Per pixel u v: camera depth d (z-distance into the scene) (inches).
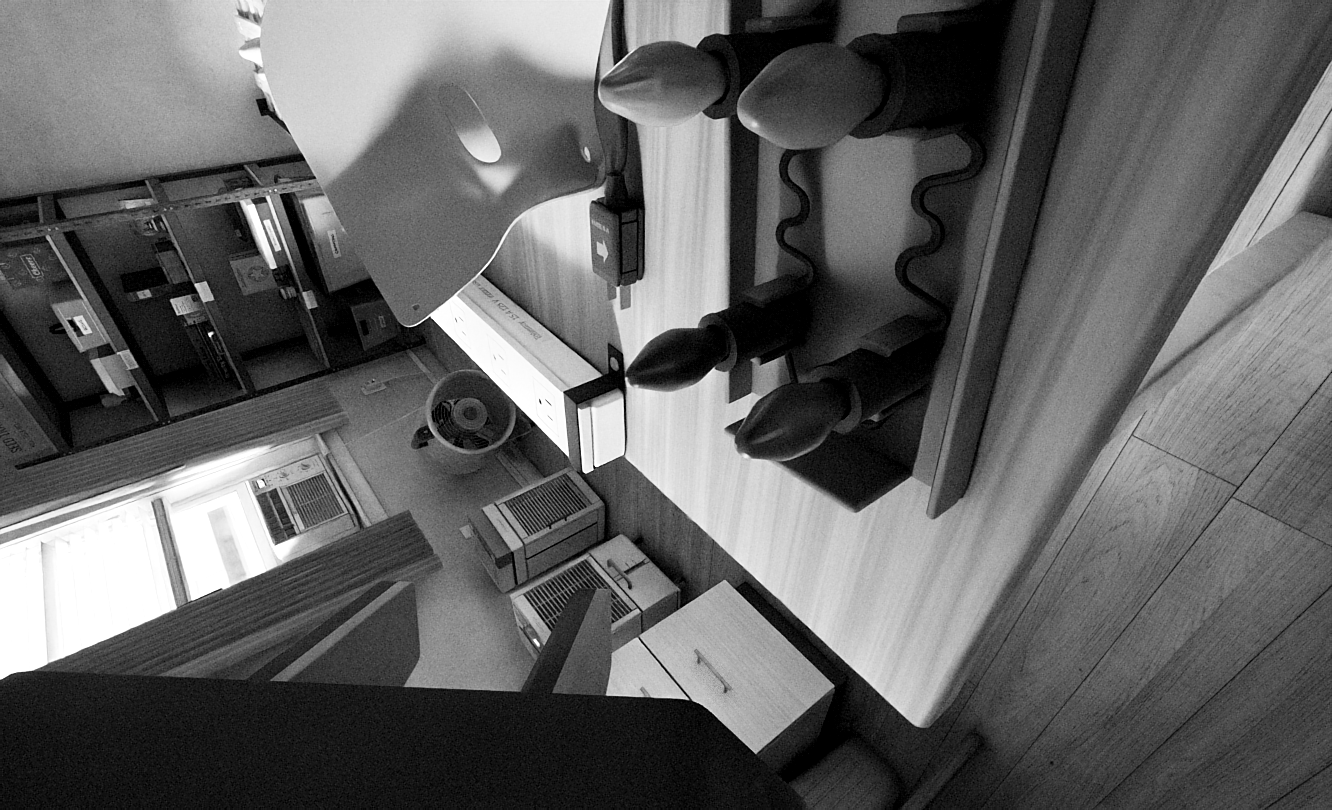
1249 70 5.32
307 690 3.21
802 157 8.96
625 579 82.49
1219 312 18.94
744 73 7.21
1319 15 4.97
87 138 109.35
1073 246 6.85
